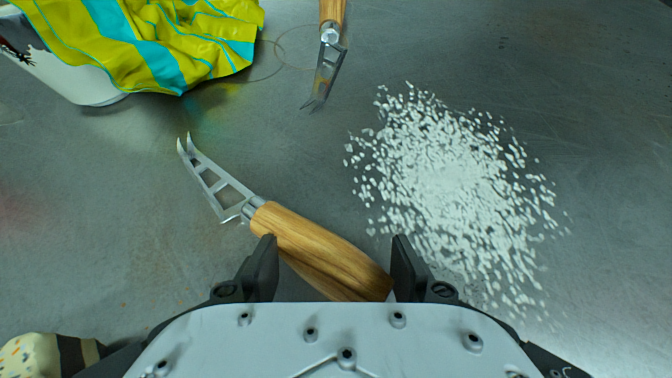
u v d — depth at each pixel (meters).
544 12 0.304
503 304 0.153
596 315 0.149
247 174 0.201
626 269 0.161
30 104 0.244
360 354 0.061
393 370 0.057
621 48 0.269
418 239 0.173
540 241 0.171
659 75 0.248
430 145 0.211
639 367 0.137
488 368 0.059
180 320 0.072
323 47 0.260
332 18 0.263
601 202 0.184
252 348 0.062
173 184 0.198
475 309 0.102
